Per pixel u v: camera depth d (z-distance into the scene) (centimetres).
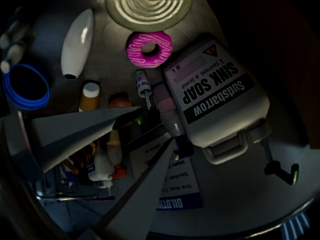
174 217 35.6
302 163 12.3
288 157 16.6
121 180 59.7
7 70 6.5
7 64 5.8
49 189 217.8
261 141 17.0
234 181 26.5
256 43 19.2
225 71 18.9
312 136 8.9
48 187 215.1
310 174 8.6
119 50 23.1
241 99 16.6
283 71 14.5
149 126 49.8
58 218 182.5
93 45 19.5
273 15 6.0
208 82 21.1
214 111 19.7
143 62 24.5
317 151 8.3
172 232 34.0
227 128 18.4
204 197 31.1
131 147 57.8
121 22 11.4
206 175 32.7
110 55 23.5
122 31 18.9
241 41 28.9
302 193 8.8
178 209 35.2
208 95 20.8
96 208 81.5
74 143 5.2
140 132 52.8
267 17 7.9
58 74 21.5
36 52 12.9
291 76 12.1
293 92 13.9
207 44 21.9
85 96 26.6
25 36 7.5
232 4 14.0
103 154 54.3
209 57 21.4
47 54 15.2
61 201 214.4
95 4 11.3
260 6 7.0
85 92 26.0
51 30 11.2
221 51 19.6
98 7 12.1
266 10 6.5
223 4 17.1
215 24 19.9
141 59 23.7
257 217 17.4
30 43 9.9
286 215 10.0
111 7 8.8
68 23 12.2
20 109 22.1
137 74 29.7
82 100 27.7
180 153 27.7
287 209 10.8
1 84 42.0
